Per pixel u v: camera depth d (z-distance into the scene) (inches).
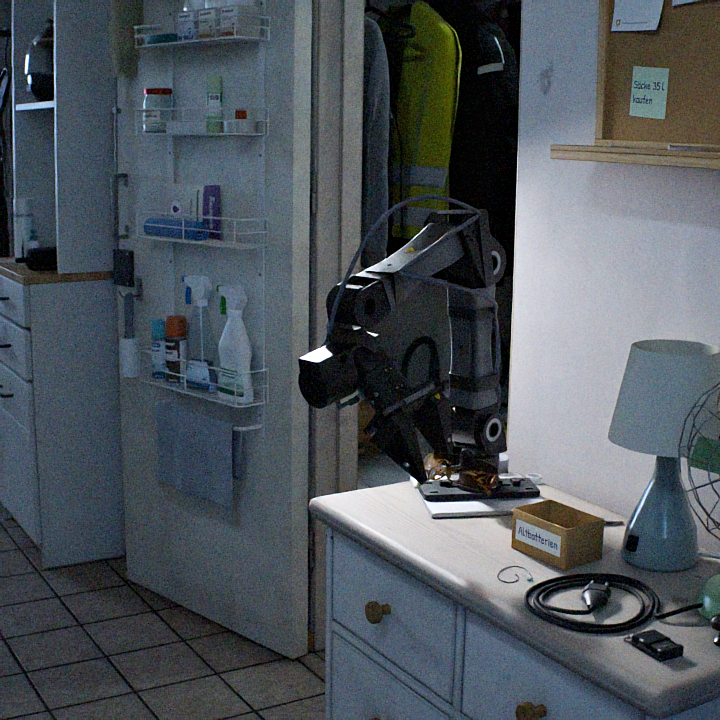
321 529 106.61
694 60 60.80
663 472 60.06
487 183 111.75
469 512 68.61
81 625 113.19
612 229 68.49
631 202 66.84
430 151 110.85
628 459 69.13
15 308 124.82
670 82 62.55
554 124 72.08
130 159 113.54
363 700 70.27
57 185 120.69
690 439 55.58
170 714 95.90
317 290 101.73
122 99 113.25
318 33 97.09
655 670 48.54
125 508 122.90
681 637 51.84
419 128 111.02
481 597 57.01
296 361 100.84
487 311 68.20
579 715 52.18
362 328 63.25
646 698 46.85
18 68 134.14
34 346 122.65
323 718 96.00
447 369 138.12
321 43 97.39
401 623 65.43
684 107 61.86
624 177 67.13
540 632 52.98
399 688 66.31
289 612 105.57
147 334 115.39
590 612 53.97
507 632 55.20
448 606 61.03
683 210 63.30
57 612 115.97
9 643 108.23
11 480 134.74
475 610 57.24
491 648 57.90
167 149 108.79
